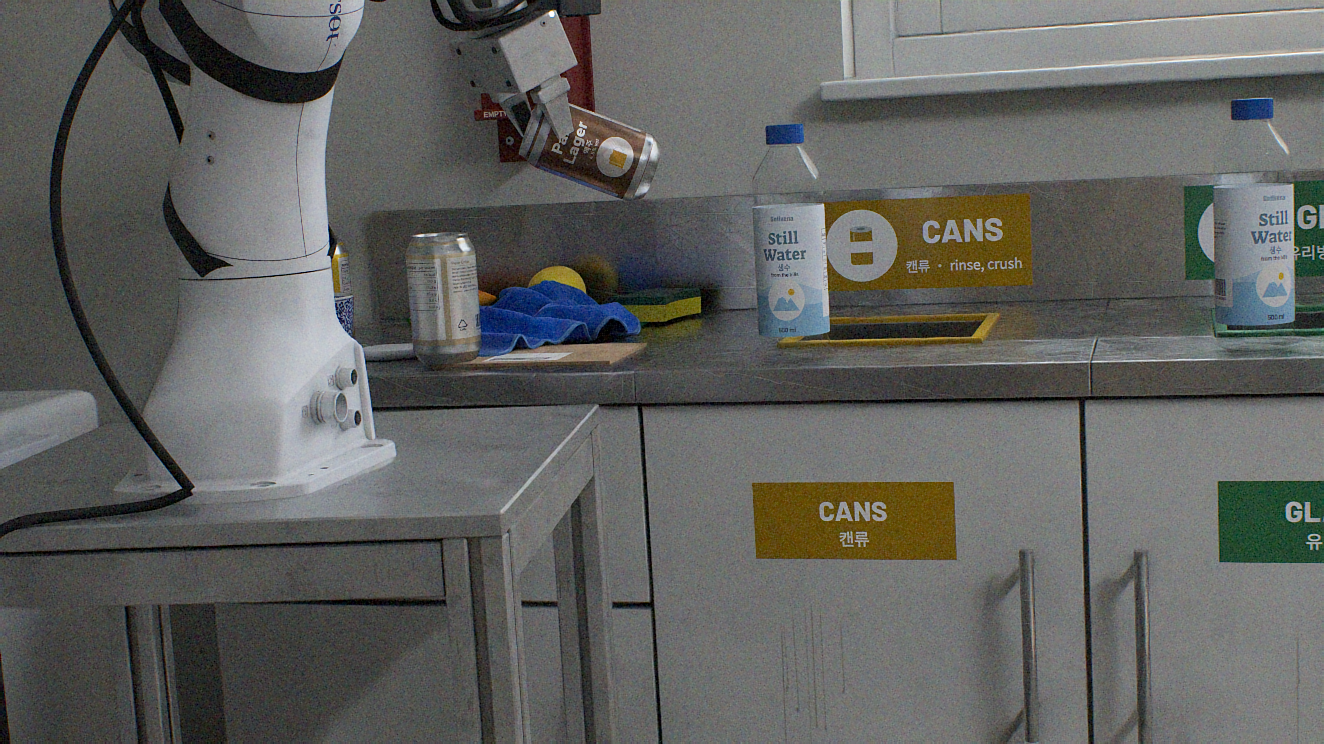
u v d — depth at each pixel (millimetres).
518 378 1705
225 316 1314
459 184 2207
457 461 1338
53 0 2311
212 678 2393
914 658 1657
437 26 2186
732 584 1692
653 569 1710
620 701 1737
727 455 1675
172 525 1182
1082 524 1604
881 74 2129
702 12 2101
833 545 1661
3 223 2376
